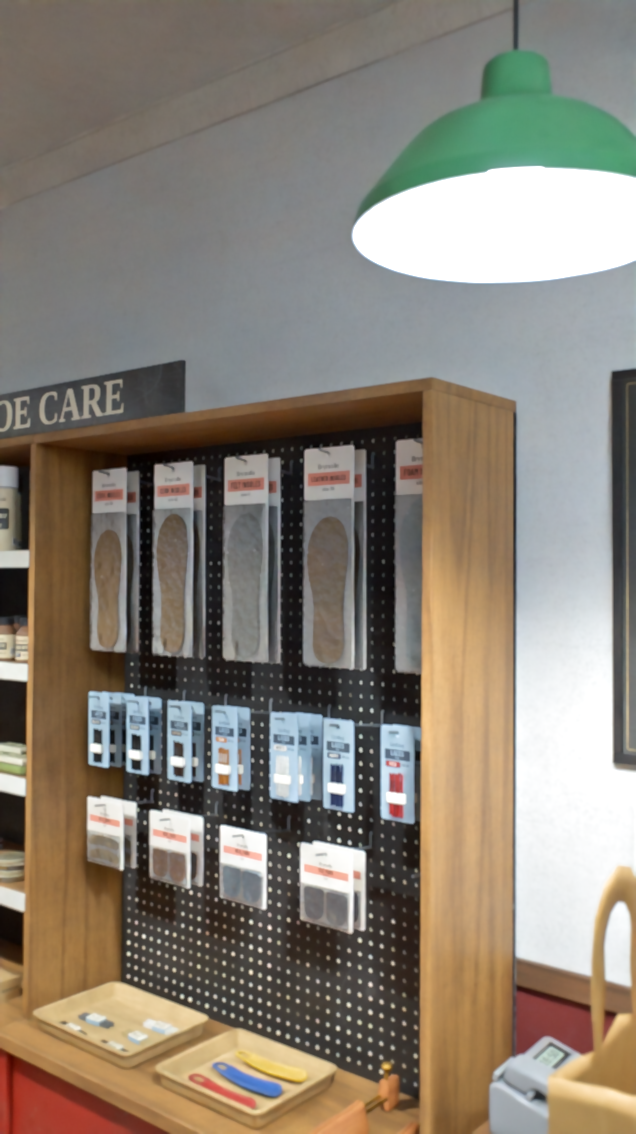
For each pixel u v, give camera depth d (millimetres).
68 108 2320
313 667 2002
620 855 1630
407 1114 1774
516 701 1753
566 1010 1681
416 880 1839
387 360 1943
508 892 1706
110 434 2041
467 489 1622
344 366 2008
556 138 864
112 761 2223
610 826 1642
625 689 1624
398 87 1942
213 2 1892
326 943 1965
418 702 1856
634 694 1615
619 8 1667
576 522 1692
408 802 1696
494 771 1675
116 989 2250
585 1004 1661
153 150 2380
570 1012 1677
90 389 2073
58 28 1985
